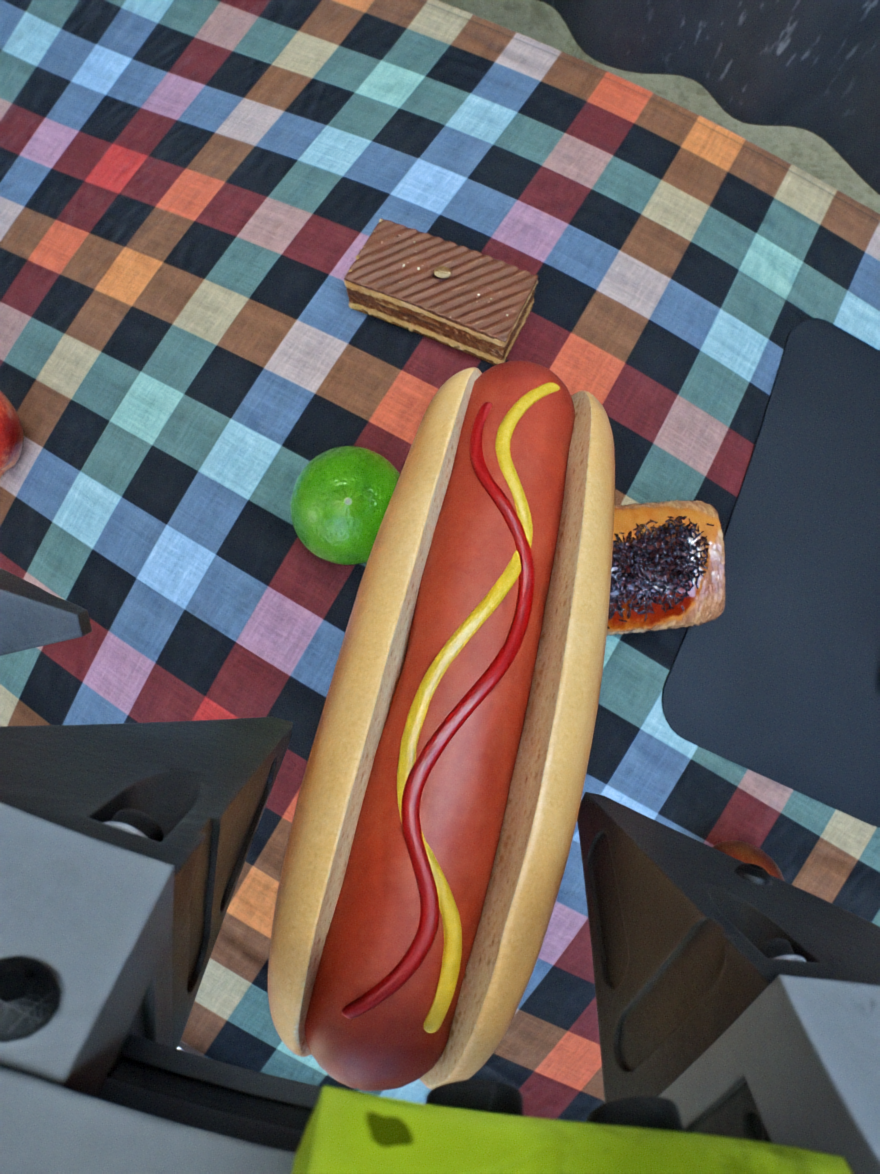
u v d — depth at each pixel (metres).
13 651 0.095
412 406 0.356
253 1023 0.349
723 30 0.316
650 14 0.314
